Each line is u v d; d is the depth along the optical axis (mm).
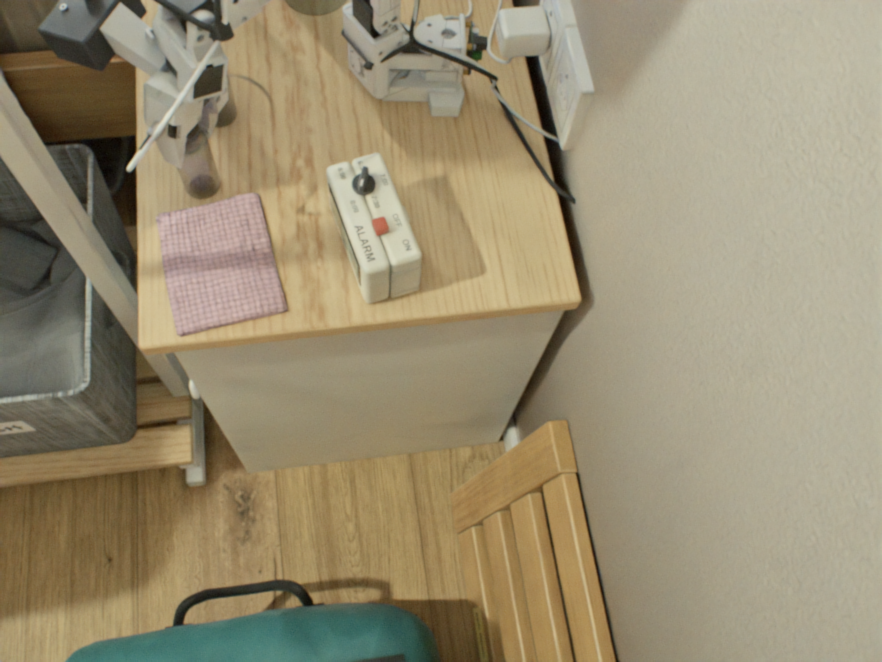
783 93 440
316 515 1235
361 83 866
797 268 445
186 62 621
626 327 719
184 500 1235
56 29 634
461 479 1266
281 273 778
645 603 748
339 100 857
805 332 444
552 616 945
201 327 744
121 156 1435
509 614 1053
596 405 830
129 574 1191
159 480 1244
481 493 1129
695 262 569
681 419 622
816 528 454
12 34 1070
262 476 1254
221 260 774
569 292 784
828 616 451
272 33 886
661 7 578
